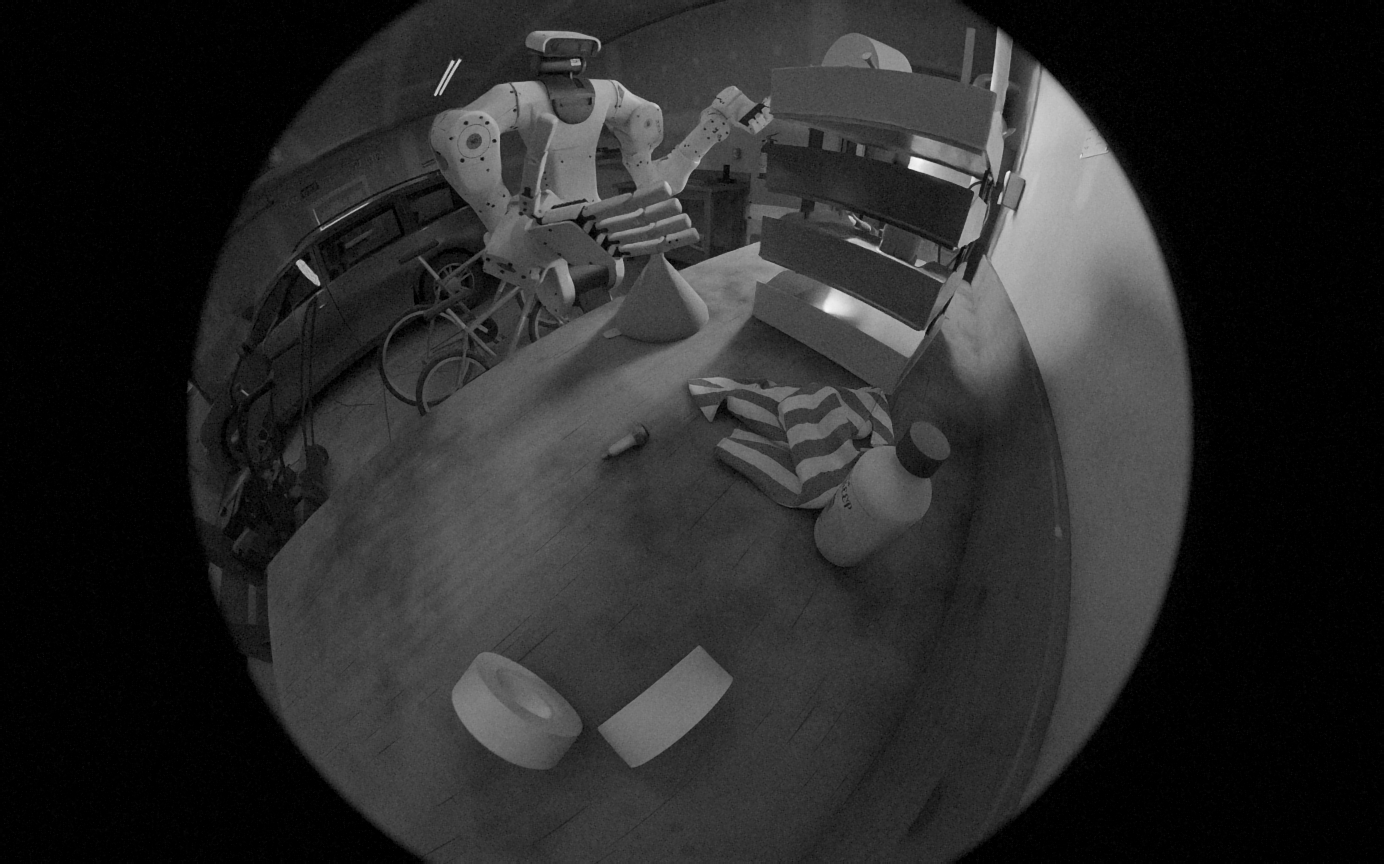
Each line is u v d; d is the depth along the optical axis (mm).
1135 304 70
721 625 202
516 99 309
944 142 147
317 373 1546
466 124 274
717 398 329
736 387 331
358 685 125
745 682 173
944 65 660
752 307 503
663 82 1854
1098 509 89
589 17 1152
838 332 369
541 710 140
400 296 1969
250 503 444
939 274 424
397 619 179
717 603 213
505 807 95
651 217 225
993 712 73
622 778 126
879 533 169
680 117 2070
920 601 196
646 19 1334
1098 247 115
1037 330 258
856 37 146
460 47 958
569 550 240
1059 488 125
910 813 60
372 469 289
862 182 234
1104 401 108
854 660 175
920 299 259
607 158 2910
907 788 78
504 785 108
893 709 144
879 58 145
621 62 1840
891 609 196
